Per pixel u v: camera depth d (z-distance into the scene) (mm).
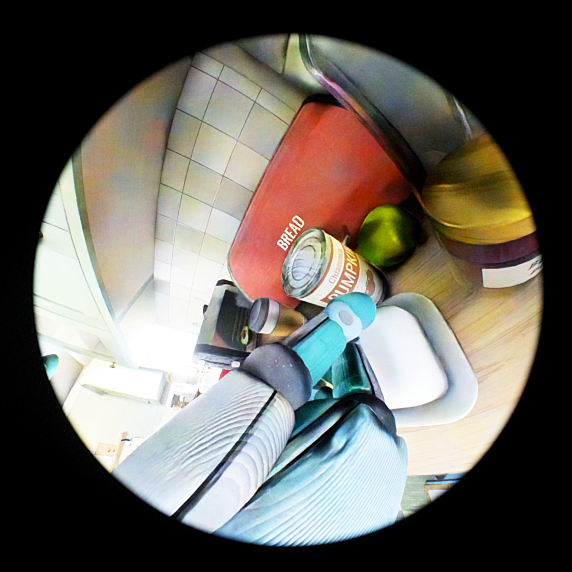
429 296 129
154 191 385
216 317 423
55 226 160
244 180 431
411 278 150
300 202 212
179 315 847
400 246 134
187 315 854
